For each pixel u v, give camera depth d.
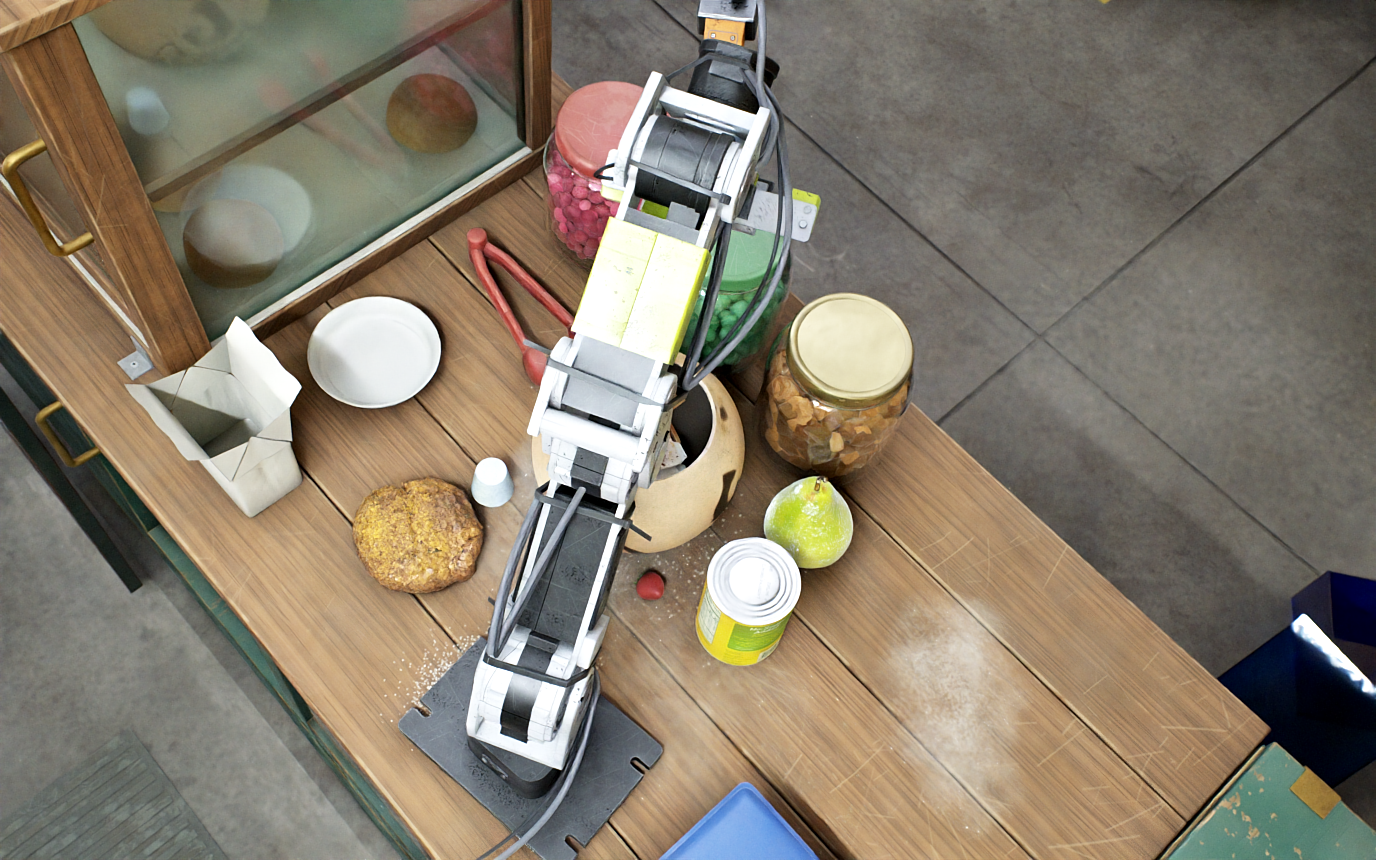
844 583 1.209
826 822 1.109
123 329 1.263
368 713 1.121
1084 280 2.511
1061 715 1.168
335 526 1.196
